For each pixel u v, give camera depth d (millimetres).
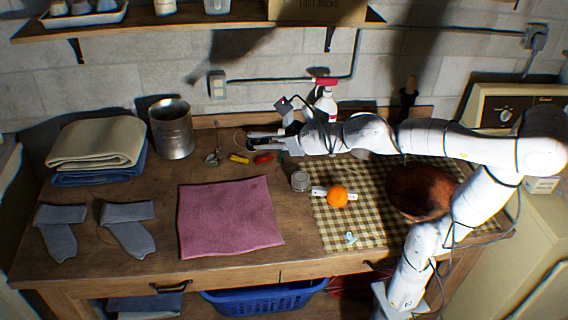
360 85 1539
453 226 770
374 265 1223
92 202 1189
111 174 1258
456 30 1397
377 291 1116
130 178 1286
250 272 1060
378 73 1514
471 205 710
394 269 1777
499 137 567
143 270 1009
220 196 1237
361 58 1457
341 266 1192
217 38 1312
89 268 999
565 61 1565
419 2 1333
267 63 1409
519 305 1398
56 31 1003
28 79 1273
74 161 1196
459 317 1649
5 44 1170
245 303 1525
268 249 1089
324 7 1079
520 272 1254
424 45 1457
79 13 1003
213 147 1438
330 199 1207
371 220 1190
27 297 1362
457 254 1279
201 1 1218
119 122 1296
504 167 589
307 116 862
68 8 1022
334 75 1489
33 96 1320
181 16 1096
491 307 1419
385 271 1766
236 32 1309
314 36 1367
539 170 545
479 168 698
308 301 1723
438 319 1830
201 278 1114
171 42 1292
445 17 1387
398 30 1399
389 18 1361
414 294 1009
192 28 1057
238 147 1445
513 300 1343
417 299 1041
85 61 1276
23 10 1113
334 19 1107
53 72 1277
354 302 1726
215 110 1507
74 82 1320
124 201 1202
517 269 1270
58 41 1208
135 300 1608
